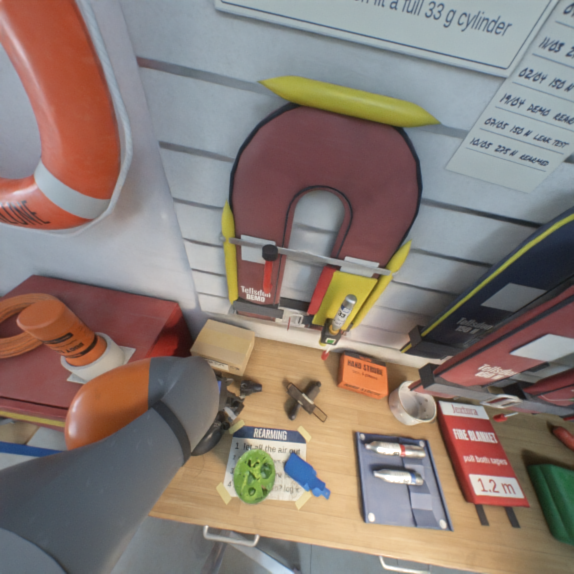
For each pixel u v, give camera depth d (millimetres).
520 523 588
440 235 431
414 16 240
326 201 410
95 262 675
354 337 742
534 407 505
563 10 228
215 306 713
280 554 1071
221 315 747
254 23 262
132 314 702
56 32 233
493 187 357
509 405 503
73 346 464
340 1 239
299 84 263
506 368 406
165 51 290
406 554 518
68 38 240
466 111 295
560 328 314
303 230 462
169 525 1078
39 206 392
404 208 362
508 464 640
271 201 382
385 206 362
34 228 451
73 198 371
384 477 586
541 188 350
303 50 273
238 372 705
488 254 448
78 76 260
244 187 376
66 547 147
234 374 726
